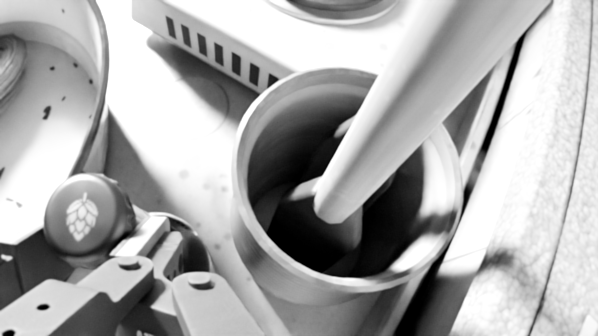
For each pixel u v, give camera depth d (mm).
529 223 168
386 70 87
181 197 340
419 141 98
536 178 178
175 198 339
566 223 172
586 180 183
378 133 99
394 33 338
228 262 327
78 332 54
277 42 314
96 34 289
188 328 63
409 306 288
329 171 145
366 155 111
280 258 164
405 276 169
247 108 381
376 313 306
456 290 254
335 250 219
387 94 88
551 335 150
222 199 345
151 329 78
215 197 345
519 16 53
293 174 338
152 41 394
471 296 169
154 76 379
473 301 165
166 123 363
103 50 256
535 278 158
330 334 317
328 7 324
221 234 334
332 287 164
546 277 160
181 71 386
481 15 56
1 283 81
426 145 213
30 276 94
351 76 207
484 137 357
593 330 151
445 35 63
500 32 57
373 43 330
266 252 167
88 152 230
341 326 321
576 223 172
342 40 325
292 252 283
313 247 239
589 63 226
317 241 223
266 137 231
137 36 394
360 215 178
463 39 62
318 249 237
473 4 55
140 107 365
